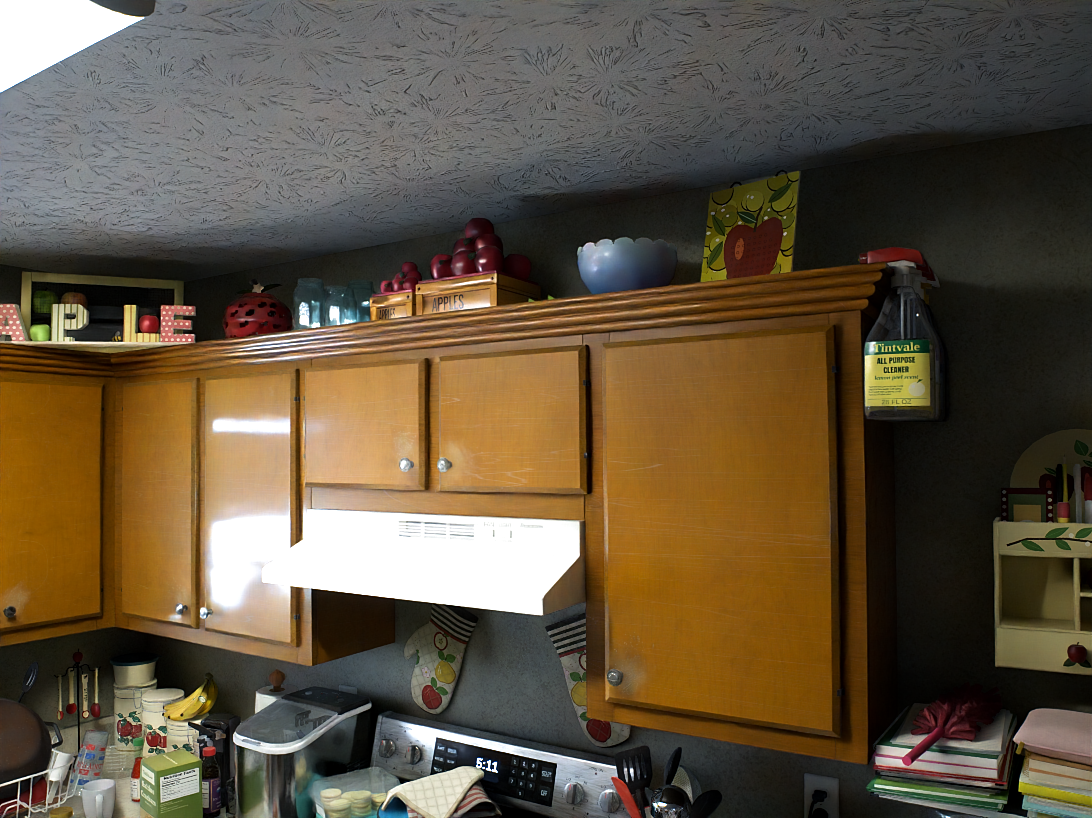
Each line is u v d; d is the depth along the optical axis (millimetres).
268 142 1560
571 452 1642
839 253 1701
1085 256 1468
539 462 1680
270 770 2011
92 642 2718
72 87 1293
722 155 1659
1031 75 1278
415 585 1668
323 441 2000
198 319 2787
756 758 1754
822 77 1300
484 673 2128
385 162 1684
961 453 1569
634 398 1575
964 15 1099
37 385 2285
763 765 1746
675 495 1525
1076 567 1377
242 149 1593
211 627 2201
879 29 1143
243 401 2159
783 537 1419
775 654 1419
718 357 1491
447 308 1880
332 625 2090
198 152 1603
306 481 2027
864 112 1438
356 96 1362
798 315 1438
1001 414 1535
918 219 1622
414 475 1849
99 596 2419
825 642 1376
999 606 1442
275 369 2128
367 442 1925
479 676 2136
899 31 1148
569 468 1644
